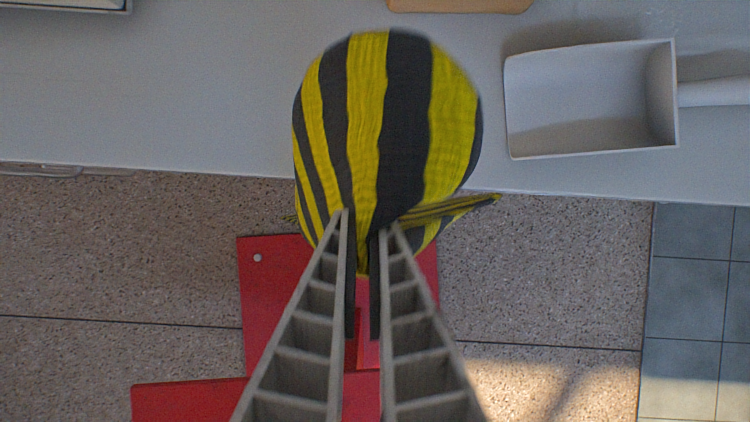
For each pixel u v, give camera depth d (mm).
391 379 94
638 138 525
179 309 1445
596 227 1449
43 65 525
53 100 527
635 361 1470
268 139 531
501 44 530
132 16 523
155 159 531
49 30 523
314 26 526
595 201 1445
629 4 529
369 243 141
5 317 1440
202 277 1442
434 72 135
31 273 1435
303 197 185
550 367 1468
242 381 620
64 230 1430
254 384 93
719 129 537
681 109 535
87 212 1428
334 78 147
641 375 1467
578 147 519
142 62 526
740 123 537
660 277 1455
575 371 1469
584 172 537
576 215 1447
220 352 1453
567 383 1471
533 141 529
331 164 151
